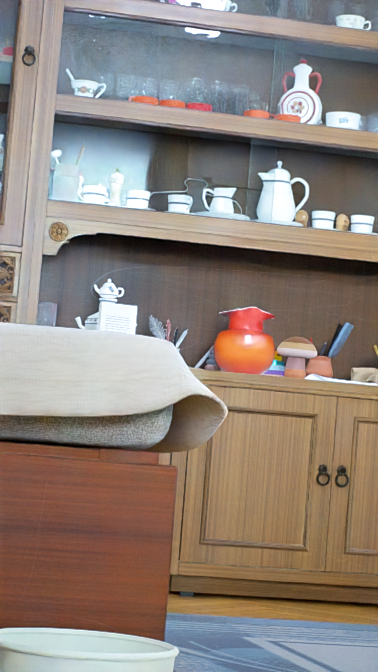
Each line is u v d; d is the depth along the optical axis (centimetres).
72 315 515.6
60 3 488.5
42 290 514.0
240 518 480.0
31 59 483.0
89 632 160.8
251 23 500.5
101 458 167.4
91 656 143.8
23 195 480.6
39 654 144.2
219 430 480.0
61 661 144.0
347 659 345.1
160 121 493.1
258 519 481.1
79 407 163.6
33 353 165.5
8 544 162.0
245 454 481.3
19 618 161.9
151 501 165.2
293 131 501.6
